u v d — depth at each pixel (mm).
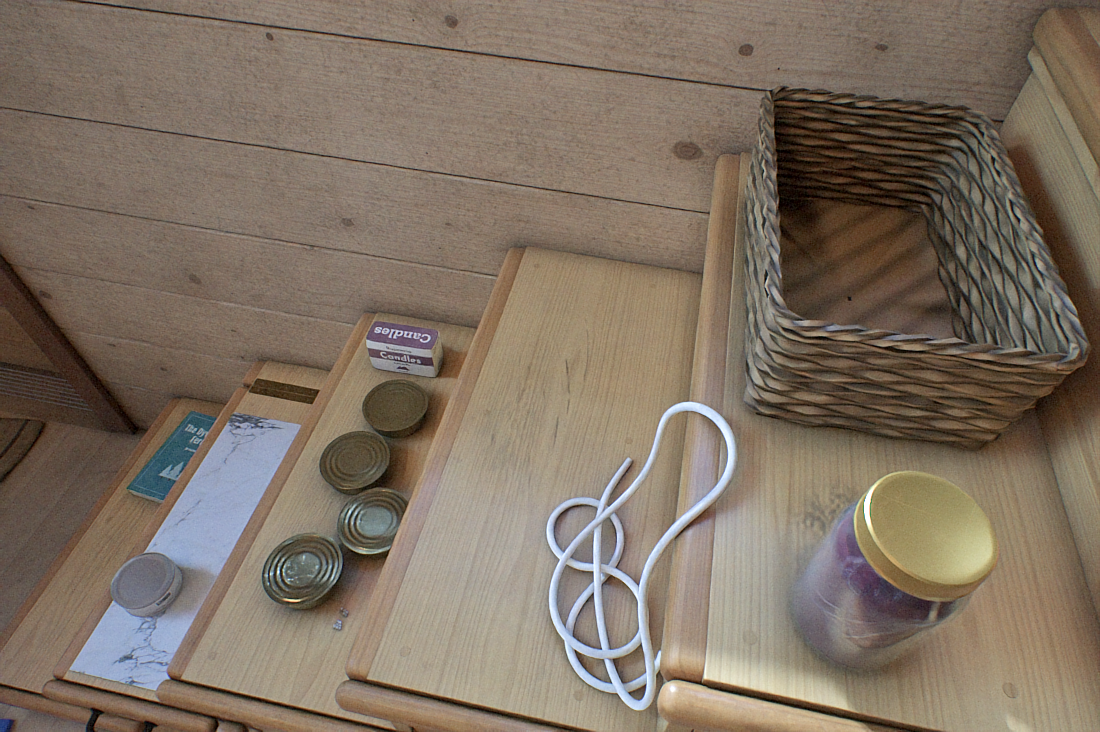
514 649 614
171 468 1347
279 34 802
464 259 1015
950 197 661
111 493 1334
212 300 1216
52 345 1404
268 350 1294
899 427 521
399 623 626
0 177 1083
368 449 935
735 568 468
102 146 990
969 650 437
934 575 334
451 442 753
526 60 770
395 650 610
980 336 570
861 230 698
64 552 1255
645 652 519
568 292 909
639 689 596
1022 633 445
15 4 843
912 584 338
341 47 799
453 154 880
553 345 848
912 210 716
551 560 669
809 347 468
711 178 831
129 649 967
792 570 468
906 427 521
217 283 1174
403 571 658
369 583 844
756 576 465
